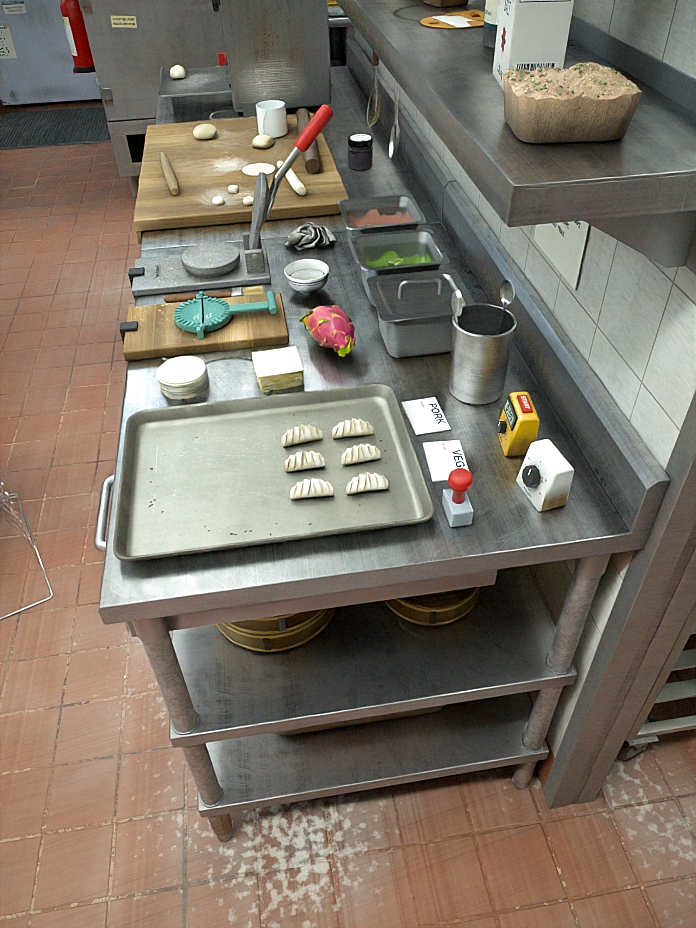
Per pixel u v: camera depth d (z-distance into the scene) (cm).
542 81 71.8
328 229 175.9
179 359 129.6
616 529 101.3
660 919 144.5
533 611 139.7
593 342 112.3
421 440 116.6
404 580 99.8
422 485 105.8
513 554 99.8
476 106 83.4
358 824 159.2
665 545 100.2
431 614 134.4
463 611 137.3
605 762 148.0
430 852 154.7
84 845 157.2
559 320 123.9
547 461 101.3
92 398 277.6
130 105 382.7
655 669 124.2
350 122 235.1
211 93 242.6
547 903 147.1
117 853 155.9
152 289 152.9
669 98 84.0
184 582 96.2
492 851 154.5
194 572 97.4
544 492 102.2
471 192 162.3
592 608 125.0
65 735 176.2
